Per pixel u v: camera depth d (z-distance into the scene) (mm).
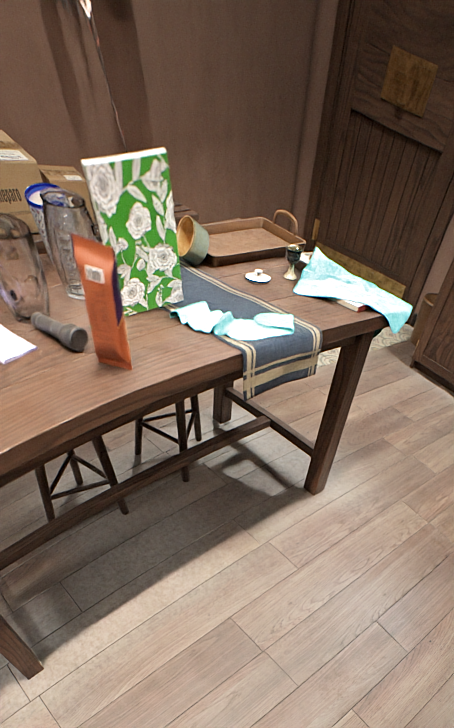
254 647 1277
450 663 1314
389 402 1923
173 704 1182
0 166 1430
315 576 1405
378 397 1932
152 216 638
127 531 1420
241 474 1581
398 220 2109
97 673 1199
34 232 1571
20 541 1160
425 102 1863
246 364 743
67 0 1561
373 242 2258
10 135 1590
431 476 1698
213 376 726
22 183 1480
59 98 1621
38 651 1210
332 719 1203
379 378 2024
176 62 1780
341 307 868
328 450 1358
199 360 695
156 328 745
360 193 2174
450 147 1854
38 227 796
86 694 1170
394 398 1947
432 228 2019
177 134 1884
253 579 1378
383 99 1958
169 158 1910
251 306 821
